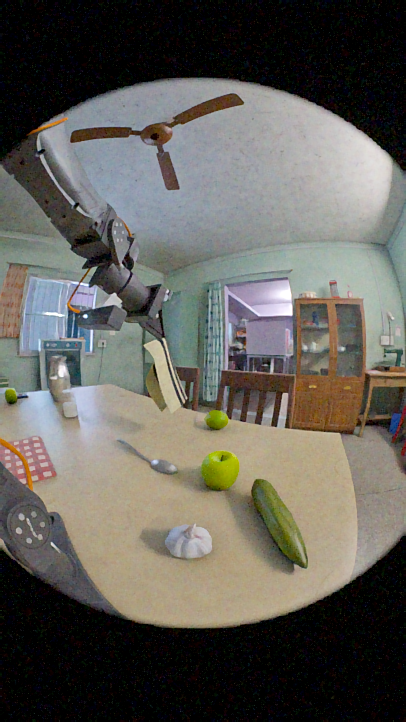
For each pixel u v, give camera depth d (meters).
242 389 4.091
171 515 0.157
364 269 1.304
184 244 2.319
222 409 2.690
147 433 0.420
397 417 0.884
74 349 1.598
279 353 3.460
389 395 1.136
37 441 0.233
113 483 0.206
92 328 0.248
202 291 2.891
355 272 1.408
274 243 2.054
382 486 0.353
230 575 0.054
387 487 0.305
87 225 0.125
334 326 1.433
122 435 0.389
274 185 0.952
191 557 0.076
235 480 0.217
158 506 0.173
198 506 0.178
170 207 1.450
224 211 1.514
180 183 1.070
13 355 1.231
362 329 1.219
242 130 0.368
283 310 5.302
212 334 2.692
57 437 0.295
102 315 0.210
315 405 1.559
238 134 0.421
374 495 0.338
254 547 0.092
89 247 0.159
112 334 2.571
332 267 1.620
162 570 0.061
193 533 0.102
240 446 0.360
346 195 0.647
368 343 1.392
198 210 1.521
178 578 0.051
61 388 0.550
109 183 0.896
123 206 1.310
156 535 0.117
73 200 0.085
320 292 1.781
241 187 1.082
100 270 0.216
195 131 0.425
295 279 1.978
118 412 0.549
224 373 0.858
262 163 0.704
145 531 0.120
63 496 0.133
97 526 0.106
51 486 0.140
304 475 0.212
